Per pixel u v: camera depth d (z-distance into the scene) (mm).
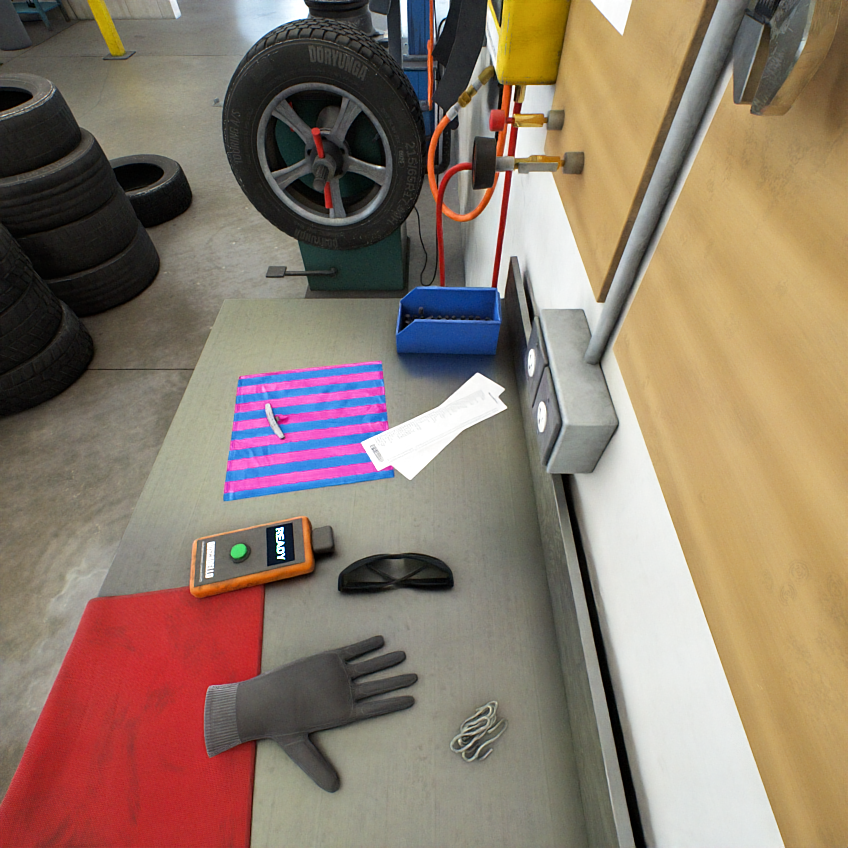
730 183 274
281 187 1680
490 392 815
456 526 662
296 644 569
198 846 456
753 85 207
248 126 1504
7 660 1378
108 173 2157
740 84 210
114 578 621
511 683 541
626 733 446
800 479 222
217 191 3126
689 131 322
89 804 477
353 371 849
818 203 212
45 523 1648
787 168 230
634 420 428
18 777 486
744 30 207
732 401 272
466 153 2397
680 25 328
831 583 205
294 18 5874
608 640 490
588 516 552
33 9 5520
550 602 597
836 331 202
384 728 515
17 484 1747
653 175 354
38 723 517
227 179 3230
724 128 279
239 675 547
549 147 688
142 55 4987
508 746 504
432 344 858
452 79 1204
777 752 236
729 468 274
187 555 639
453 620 584
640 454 416
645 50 382
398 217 1750
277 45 1340
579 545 586
